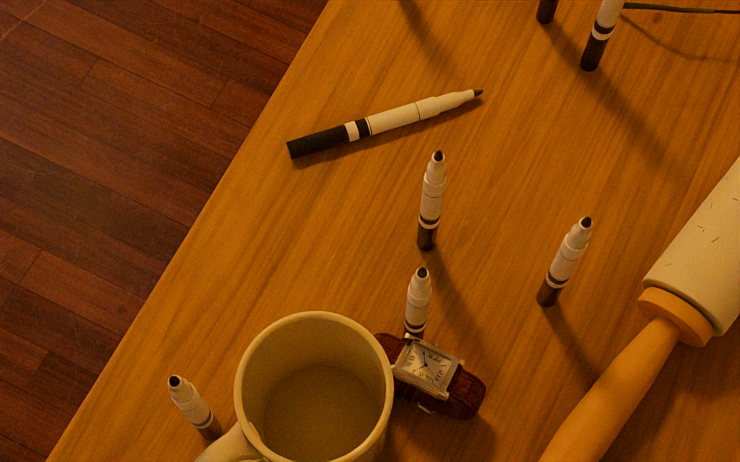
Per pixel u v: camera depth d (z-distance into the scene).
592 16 0.705
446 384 0.574
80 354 1.551
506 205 0.657
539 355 0.623
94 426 0.611
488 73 0.691
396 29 0.704
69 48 1.735
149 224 1.624
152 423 0.611
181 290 0.639
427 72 0.692
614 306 0.633
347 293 0.638
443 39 0.701
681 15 0.704
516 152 0.670
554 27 0.703
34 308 1.577
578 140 0.673
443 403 0.607
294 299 0.637
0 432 1.513
